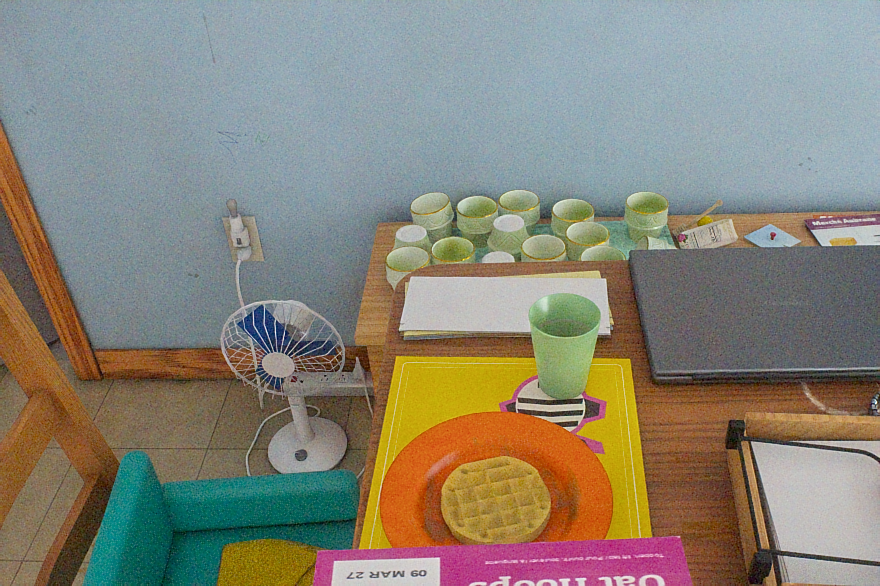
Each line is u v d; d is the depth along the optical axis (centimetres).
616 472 80.4
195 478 182.6
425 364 94.3
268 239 183.0
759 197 169.9
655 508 77.2
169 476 183.5
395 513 76.0
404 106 162.4
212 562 102.3
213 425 195.1
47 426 93.3
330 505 103.2
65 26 156.0
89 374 208.9
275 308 175.8
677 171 167.5
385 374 94.1
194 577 100.7
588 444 83.4
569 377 85.8
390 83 159.7
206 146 170.0
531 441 82.1
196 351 202.5
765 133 161.4
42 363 91.9
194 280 190.9
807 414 76.8
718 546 73.5
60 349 220.9
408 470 80.0
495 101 160.7
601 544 43.4
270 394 202.1
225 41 156.3
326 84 160.5
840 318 93.1
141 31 155.9
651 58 153.8
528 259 148.5
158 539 98.9
